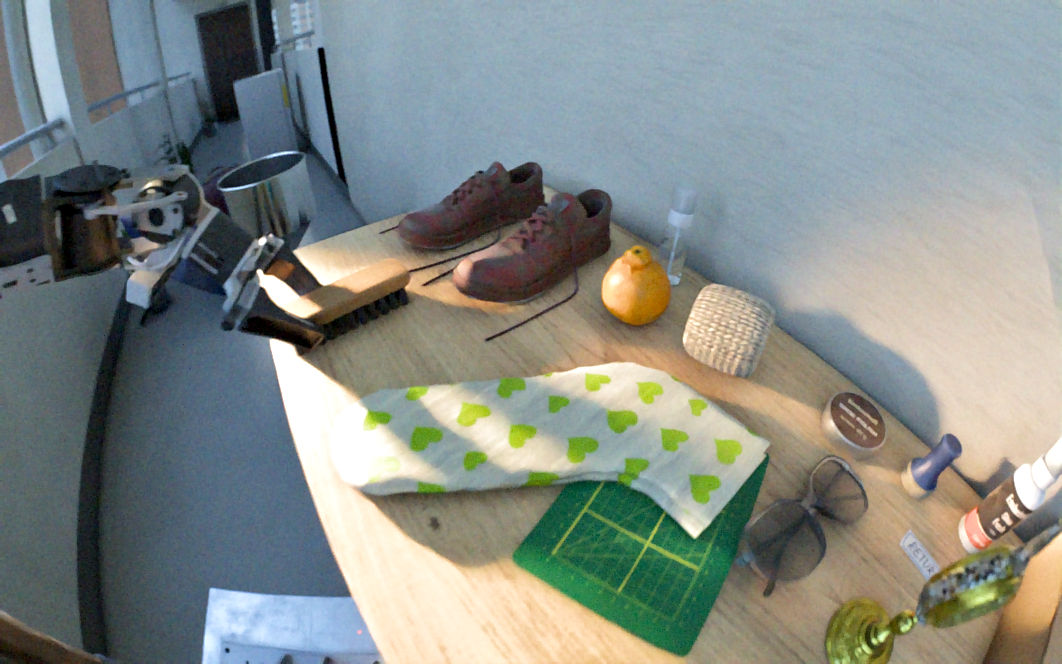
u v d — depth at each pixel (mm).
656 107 454
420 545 256
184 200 283
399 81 1105
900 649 152
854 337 343
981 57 135
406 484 275
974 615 86
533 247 449
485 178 538
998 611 131
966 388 237
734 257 449
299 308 386
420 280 488
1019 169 144
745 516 259
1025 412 178
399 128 1245
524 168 595
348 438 302
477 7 653
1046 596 84
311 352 397
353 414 320
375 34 1136
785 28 276
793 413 330
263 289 334
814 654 173
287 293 474
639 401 326
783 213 372
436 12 778
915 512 233
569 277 490
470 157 913
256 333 324
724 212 437
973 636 129
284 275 407
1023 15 80
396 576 238
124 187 233
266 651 370
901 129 230
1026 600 106
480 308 447
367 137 1622
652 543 251
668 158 474
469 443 302
